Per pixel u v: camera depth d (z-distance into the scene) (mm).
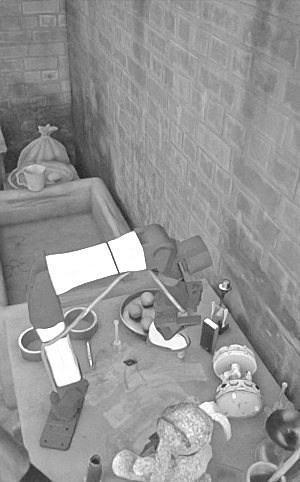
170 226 1932
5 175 3042
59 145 3353
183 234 1811
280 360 1292
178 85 1604
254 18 1113
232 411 1173
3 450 290
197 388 1259
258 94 1161
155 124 1892
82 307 1440
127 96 2165
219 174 1434
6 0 2964
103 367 1305
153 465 985
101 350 1353
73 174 3021
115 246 928
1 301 1912
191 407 976
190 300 1036
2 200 2551
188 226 1754
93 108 2859
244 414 1178
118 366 1309
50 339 993
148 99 1914
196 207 1647
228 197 1406
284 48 1027
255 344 1409
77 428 1155
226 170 1384
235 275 1456
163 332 1081
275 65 1073
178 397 1235
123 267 936
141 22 1827
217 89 1352
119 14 2068
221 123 1363
